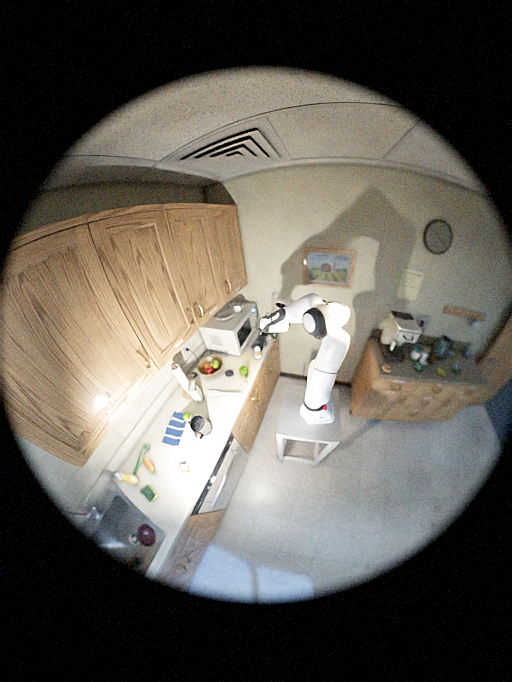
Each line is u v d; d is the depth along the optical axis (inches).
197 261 35.67
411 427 53.29
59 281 10.75
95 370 16.81
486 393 38.61
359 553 21.03
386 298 47.80
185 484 25.45
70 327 13.04
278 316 31.11
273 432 66.80
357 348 64.61
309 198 38.30
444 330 42.97
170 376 46.49
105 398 18.14
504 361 27.28
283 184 37.73
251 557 25.73
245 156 25.47
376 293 48.39
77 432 12.80
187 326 36.50
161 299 28.05
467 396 33.25
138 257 21.48
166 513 19.49
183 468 26.89
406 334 39.50
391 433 54.58
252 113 11.31
